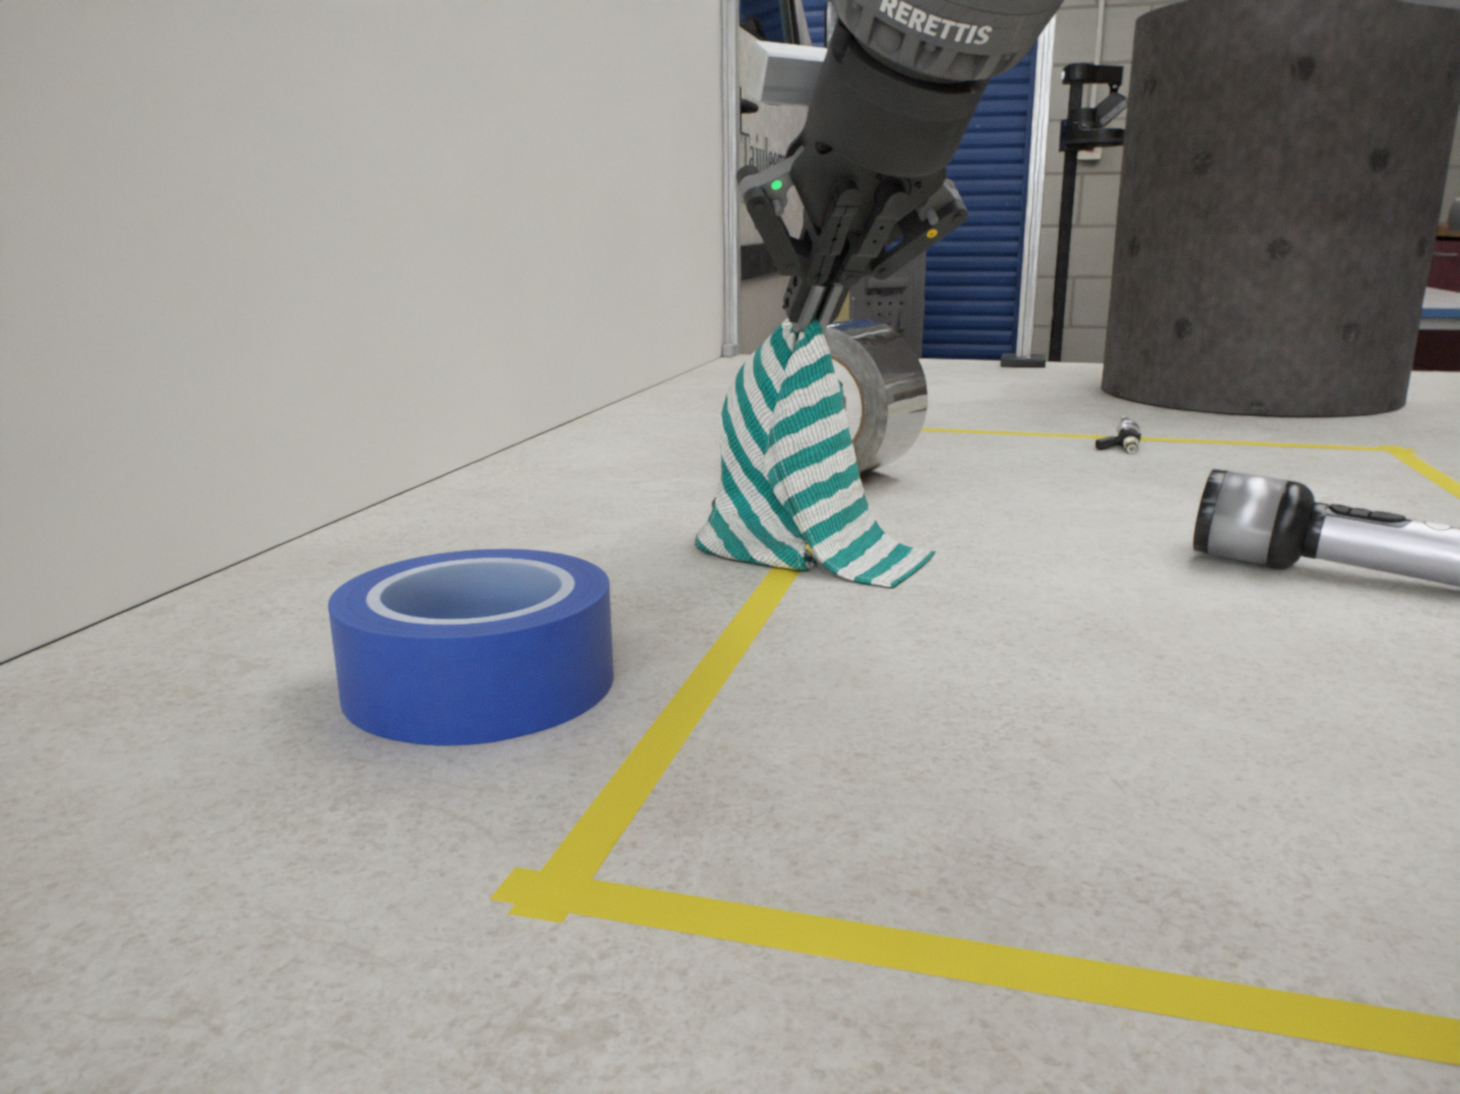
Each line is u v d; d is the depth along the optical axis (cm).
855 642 52.5
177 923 31.8
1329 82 100.1
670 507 77.4
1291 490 60.7
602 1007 28.3
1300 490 60.7
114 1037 27.4
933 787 39.0
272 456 67.9
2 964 30.1
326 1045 27.1
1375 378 109.1
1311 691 46.6
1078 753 41.4
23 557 51.5
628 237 122.5
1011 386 131.2
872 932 31.1
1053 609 56.6
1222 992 28.6
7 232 49.5
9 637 51.1
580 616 43.9
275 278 66.9
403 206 79.6
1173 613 55.9
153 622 55.9
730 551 64.6
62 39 51.5
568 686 44.0
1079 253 493.0
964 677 48.4
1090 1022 27.6
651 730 43.6
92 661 51.0
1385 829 36.1
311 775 40.3
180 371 60.1
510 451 96.7
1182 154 108.7
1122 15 461.8
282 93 66.3
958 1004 28.3
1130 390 119.2
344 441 74.8
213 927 31.6
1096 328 500.7
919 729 43.5
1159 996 28.4
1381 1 97.7
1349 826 36.3
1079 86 347.5
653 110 127.1
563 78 103.6
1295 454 92.7
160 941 31.0
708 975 29.4
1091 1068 26.1
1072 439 99.7
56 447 52.8
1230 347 109.4
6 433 50.2
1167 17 108.2
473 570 50.4
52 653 52.0
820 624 54.8
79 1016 28.1
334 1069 26.3
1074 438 100.2
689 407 118.5
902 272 437.5
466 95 86.9
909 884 33.4
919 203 56.0
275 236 66.7
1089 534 69.9
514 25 93.6
